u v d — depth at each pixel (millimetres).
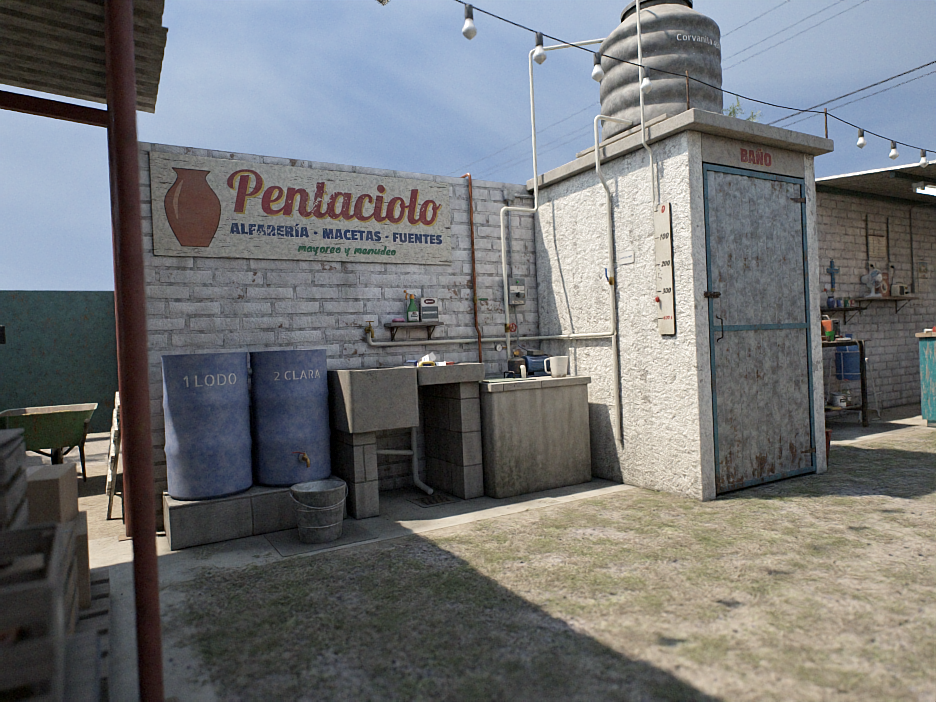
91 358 7971
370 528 3326
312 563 2815
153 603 1639
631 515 3344
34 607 1082
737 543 2812
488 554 2828
